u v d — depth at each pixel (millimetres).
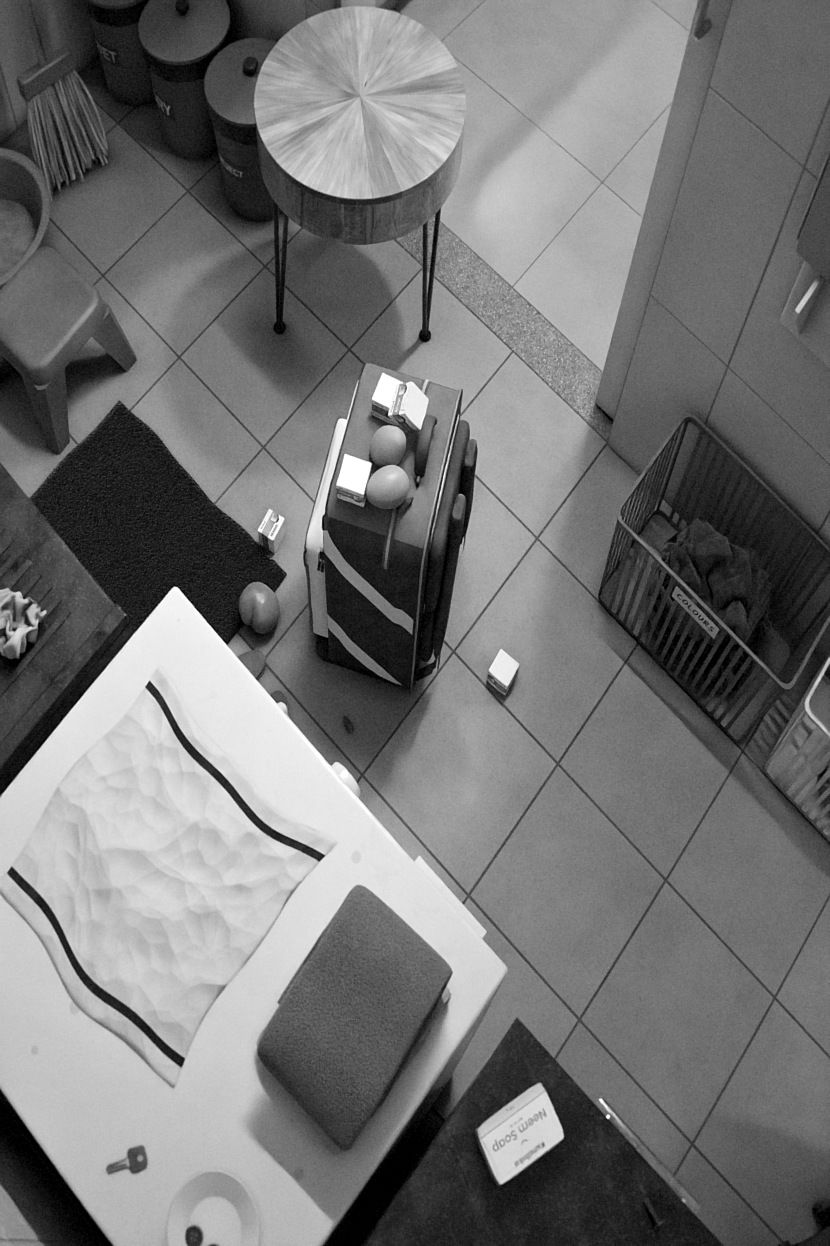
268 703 1383
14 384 2525
